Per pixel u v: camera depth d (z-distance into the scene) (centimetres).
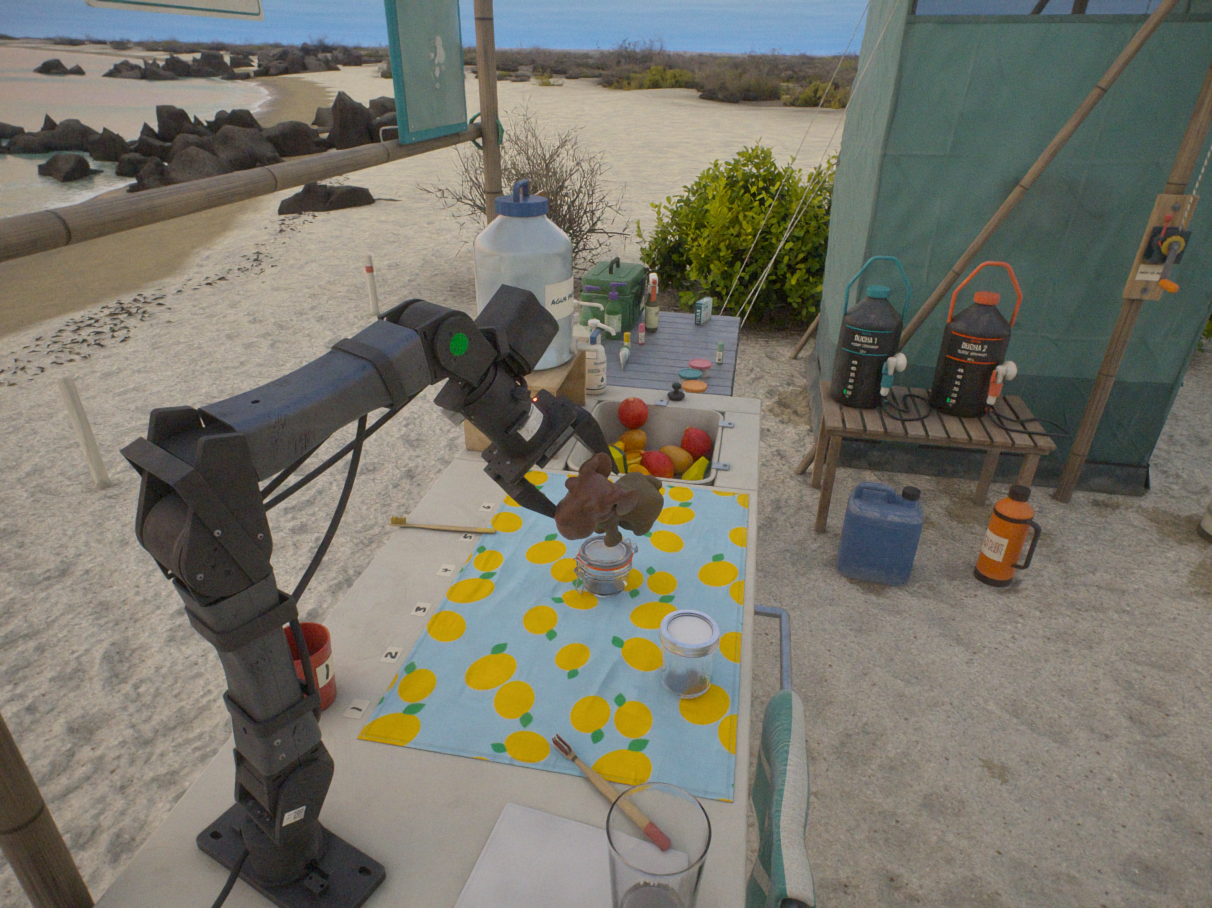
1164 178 254.0
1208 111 232.4
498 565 119.4
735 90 2703.7
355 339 64.5
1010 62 247.6
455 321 65.8
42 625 225.5
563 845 77.1
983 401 258.0
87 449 286.9
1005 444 245.5
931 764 186.4
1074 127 241.0
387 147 122.6
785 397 387.2
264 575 58.3
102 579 245.1
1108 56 243.1
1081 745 192.8
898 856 164.8
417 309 67.0
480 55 152.7
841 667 215.3
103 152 1425.7
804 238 444.1
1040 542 273.7
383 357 61.7
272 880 72.0
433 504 135.4
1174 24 236.5
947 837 169.1
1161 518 289.9
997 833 170.3
